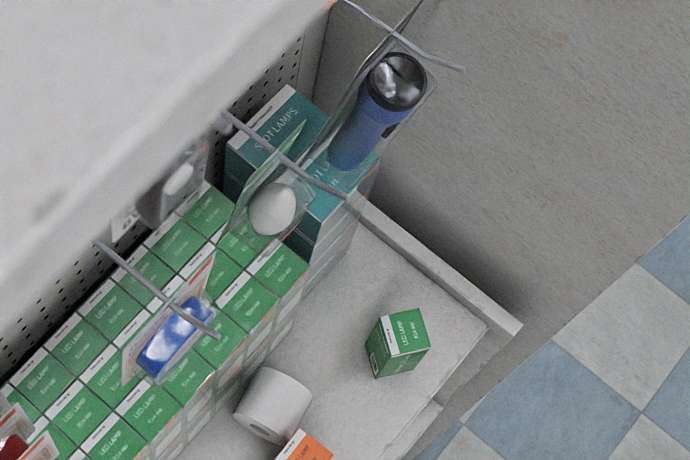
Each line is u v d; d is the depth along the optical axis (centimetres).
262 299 99.5
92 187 16.3
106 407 96.1
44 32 17.0
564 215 103.3
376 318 121.0
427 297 121.8
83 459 94.5
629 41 78.4
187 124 17.8
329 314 121.2
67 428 95.4
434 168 115.1
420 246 121.8
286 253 101.0
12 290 16.5
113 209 17.7
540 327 125.3
